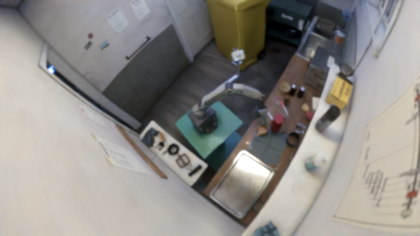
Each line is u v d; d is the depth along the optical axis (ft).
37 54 1.942
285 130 4.204
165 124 8.658
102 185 1.158
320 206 1.649
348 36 4.652
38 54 2.005
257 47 8.402
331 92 2.369
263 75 8.726
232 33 7.278
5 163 0.320
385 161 0.807
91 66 5.341
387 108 1.066
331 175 1.918
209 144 4.775
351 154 1.615
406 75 0.746
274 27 9.539
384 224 0.426
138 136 4.855
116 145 2.458
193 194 3.290
